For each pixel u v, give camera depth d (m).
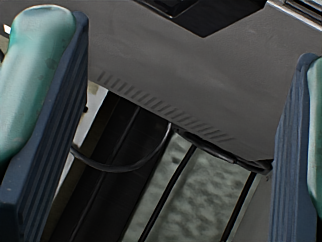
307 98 0.147
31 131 0.137
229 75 0.480
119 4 0.452
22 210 0.130
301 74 0.151
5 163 0.133
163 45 0.483
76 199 0.875
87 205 0.823
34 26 0.151
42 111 0.140
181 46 0.470
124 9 0.456
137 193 0.884
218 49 0.448
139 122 0.891
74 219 0.873
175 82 0.541
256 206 0.792
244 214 0.823
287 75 0.438
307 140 0.141
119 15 0.469
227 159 0.808
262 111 0.516
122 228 0.879
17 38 0.150
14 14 0.561
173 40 0.467
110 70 0.584
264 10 0.375
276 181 0.158
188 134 0.796
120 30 0.492
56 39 0.149
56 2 0.497
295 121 0.146
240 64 0.455
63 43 0.149
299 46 0.395
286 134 0.152
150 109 0.692
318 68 0.150
